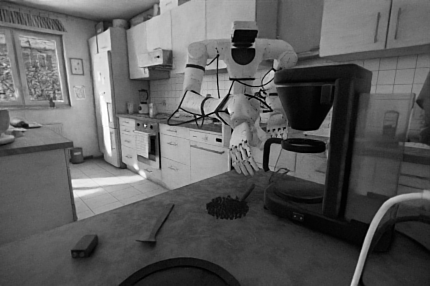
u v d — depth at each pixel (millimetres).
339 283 343
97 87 3885
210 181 754
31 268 374
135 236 458
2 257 399
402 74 1539
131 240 446
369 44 1366
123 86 3607
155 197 635
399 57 1538
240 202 476
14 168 1267
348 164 439
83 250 394
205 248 422
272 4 2027
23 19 3447
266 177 790
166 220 517
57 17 3769
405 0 1226
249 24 1101
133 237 455
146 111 3631
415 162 1085
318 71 423
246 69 1169
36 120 3776
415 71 1491
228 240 445
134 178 3370
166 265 356
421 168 1103
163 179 2890
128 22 3717
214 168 2155
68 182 1461
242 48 1166
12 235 1304
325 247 424
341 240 445
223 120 873
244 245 430
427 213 547
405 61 1519
